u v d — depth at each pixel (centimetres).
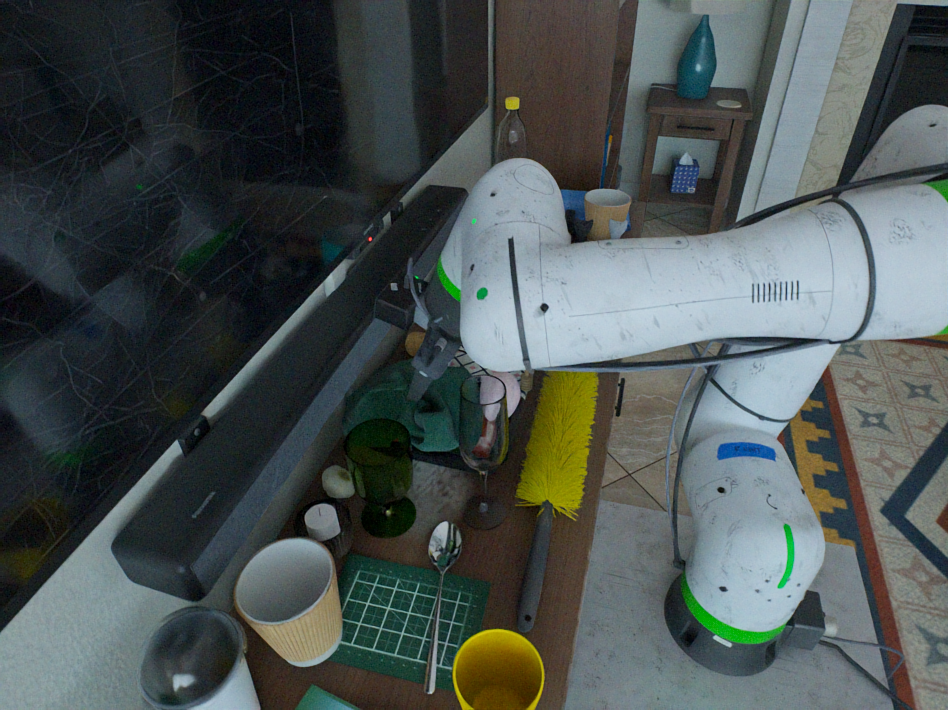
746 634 72.0
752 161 252.2
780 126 238.1
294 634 58.6
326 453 100.6
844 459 169.1
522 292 48.6
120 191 40.8
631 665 77.9
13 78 32.4
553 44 149.8
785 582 64.8
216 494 59.8
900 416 182.0
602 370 55.2
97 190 39.0
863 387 193.1
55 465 39.2
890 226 43.7
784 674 76.1
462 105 109.3
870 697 73.4
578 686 76.0
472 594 70.8
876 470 165.4
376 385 84.8
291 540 64.6
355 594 71.2
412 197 119.4
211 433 66.7
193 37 44.7
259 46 52.3
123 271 42.2
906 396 189.1
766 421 75.9
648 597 85.4
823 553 65.5
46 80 34.3
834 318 46.0
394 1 76.0
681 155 297.3
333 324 83.0
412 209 112.5
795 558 63.2
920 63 212.6
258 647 66.5
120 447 44.4
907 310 44.4
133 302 43.5
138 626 63.0
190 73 45.1
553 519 79.3
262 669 64.6
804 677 75.7
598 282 47.6
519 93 159.3
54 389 38.3
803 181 249.9
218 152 49.6
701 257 47.4
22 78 32.9
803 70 224.4
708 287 46.9
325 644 62.9
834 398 189.4
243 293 56.0
